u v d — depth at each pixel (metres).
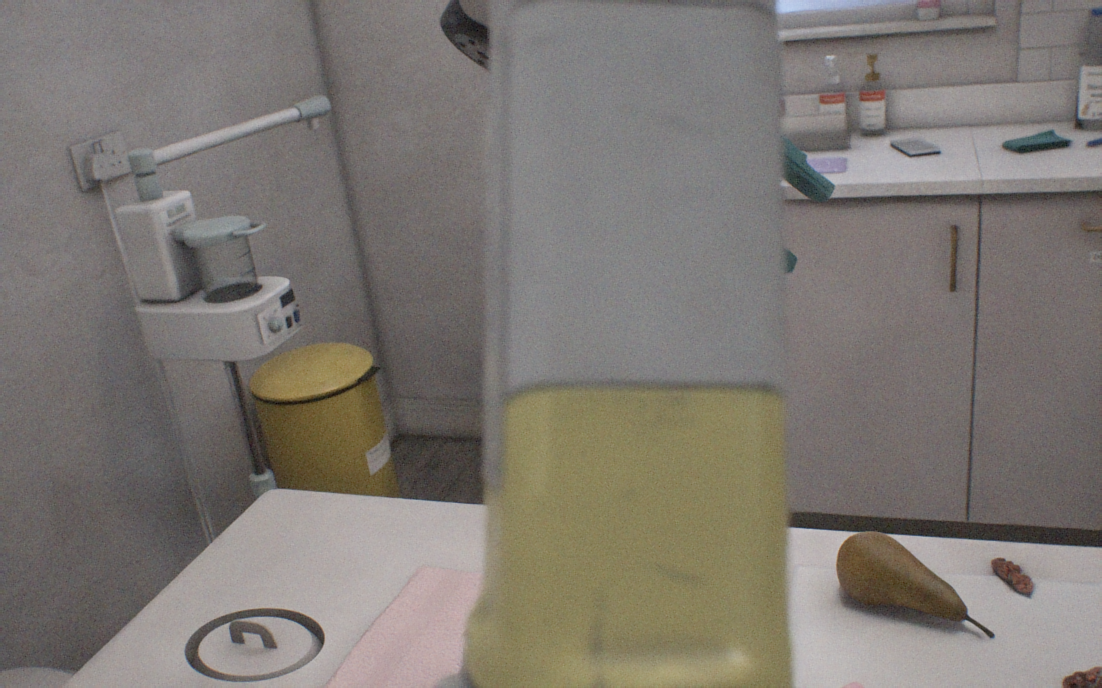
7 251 1.782
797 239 2.054
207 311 1.670
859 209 1.990
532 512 0.254
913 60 2.272
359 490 2.333
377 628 1.093
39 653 1.853
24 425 1.822
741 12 0.269
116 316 2.039
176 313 1.692
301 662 1.081
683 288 0.262
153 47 2.126
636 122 0.263
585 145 0.261
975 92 2.242
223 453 2.370
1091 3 2.102
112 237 2.025
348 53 2.712
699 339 0.262
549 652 0.250
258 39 2.474
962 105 2.262
